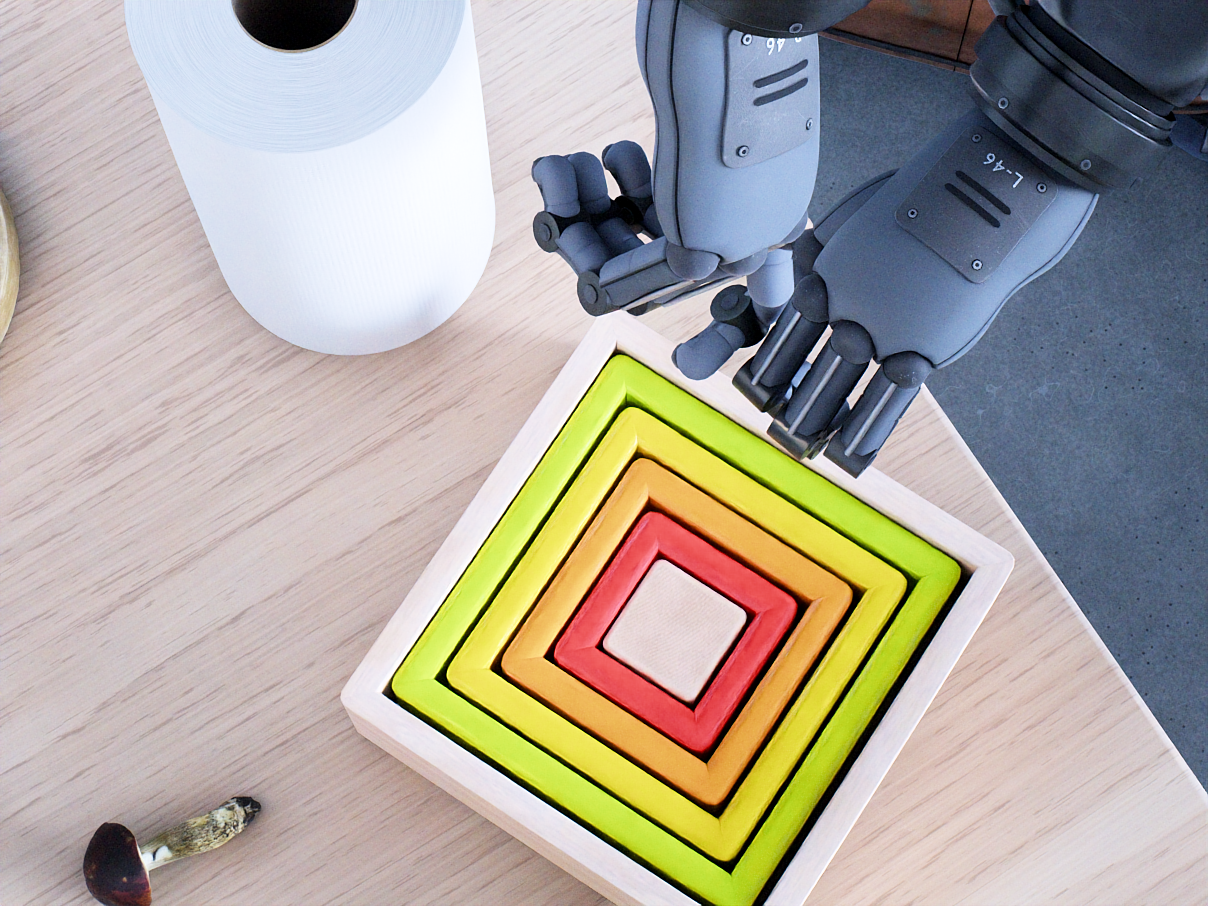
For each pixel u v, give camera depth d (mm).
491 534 1091
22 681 1137
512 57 1219
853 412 917
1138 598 1847
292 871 1103
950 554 1076
